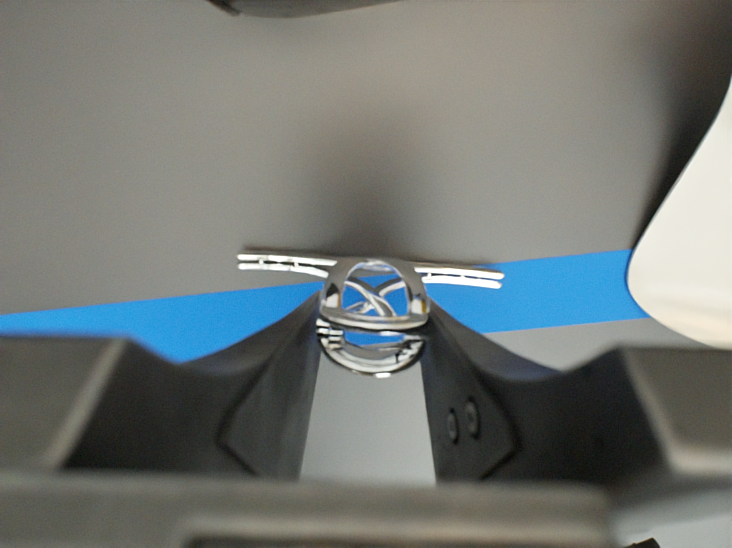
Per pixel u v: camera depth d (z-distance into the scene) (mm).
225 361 74
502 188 150
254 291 169
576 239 159
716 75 133
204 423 52
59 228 156
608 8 125
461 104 137
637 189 150
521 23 126
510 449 57
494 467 65
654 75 133
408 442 208
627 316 174
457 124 140
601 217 155
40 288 168
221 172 147
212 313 173
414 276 129
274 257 156
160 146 143
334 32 128
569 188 150
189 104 137
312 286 168
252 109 138
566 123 140
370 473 219
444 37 128
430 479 221
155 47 129
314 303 128
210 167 146
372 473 219
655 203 152
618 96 136
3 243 159
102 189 150
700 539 245
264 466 78
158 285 168
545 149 143
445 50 130
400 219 155
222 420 58
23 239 159
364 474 219
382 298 151
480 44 129
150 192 150
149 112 138
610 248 160
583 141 142
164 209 153
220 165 146
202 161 145
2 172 147
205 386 51
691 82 134
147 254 161
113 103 137
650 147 143
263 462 77
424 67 132
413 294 123
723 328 158
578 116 139
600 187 149
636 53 130
